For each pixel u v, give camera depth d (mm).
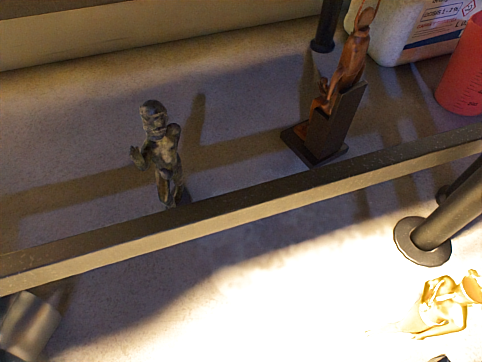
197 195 490
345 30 746
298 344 373
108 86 635
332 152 517
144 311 393
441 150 296
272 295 405
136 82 643
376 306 398
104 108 599
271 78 652
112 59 686
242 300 402
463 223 366
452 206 360
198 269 424
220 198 264
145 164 325
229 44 720
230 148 545
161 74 658
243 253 437
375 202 485
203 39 731
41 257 234
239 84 641
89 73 658
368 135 563
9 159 529
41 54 659
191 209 258
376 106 606
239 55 697
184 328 383
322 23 661
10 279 230
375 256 436
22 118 583
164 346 371
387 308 397
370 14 349
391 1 593
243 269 424
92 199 485
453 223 370
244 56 695
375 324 386
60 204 480
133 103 608
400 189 498
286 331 381
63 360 363
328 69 670
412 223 457
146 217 253
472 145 309
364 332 381
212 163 526
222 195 265
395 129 572
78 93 623
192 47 713
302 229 458
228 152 540
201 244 444
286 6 752
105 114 590
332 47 700
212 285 412
